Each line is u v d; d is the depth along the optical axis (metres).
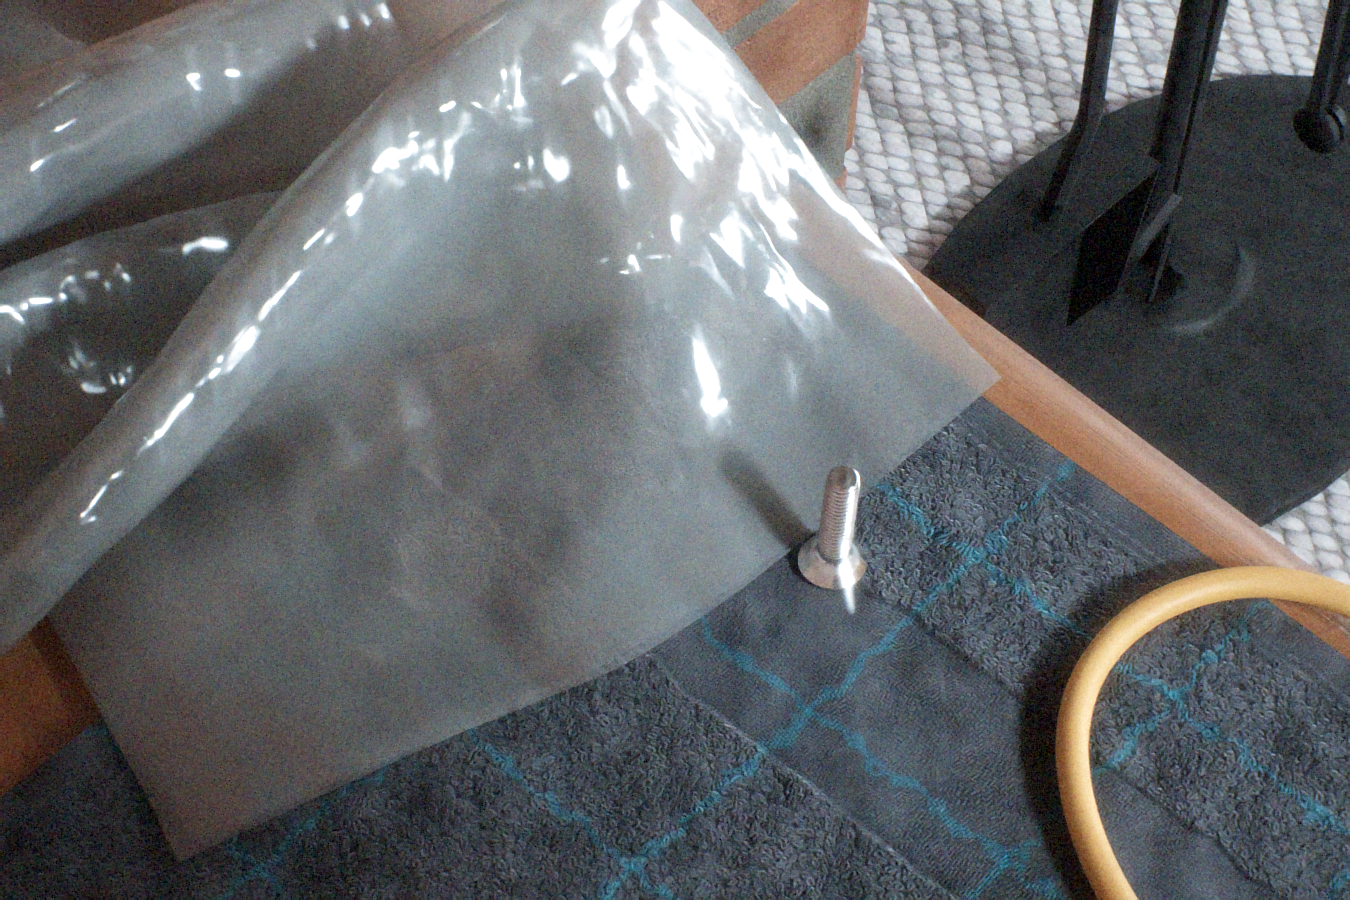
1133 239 1.457
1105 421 0.641
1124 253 1.467
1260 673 0.601
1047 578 0.611
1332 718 0.596
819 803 0.582
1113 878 0.569
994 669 0.599
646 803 0.581
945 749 0.589
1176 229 1.654
